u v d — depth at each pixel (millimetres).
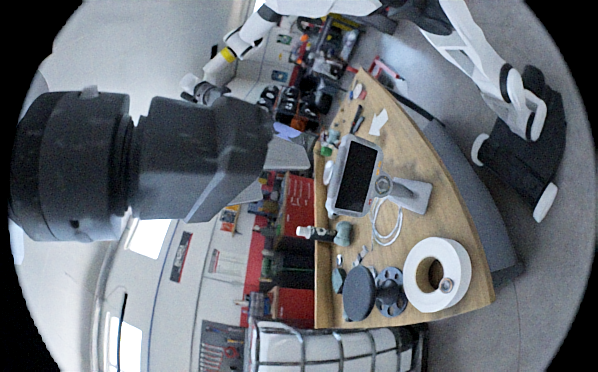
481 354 435
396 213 517
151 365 1270
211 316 2139
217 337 1959
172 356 1529
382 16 1674
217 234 2919
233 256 2786
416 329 923
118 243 2086
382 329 959
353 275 457
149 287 1987
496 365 291
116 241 2005
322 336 863
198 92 542
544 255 305
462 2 126
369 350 786
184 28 2261
